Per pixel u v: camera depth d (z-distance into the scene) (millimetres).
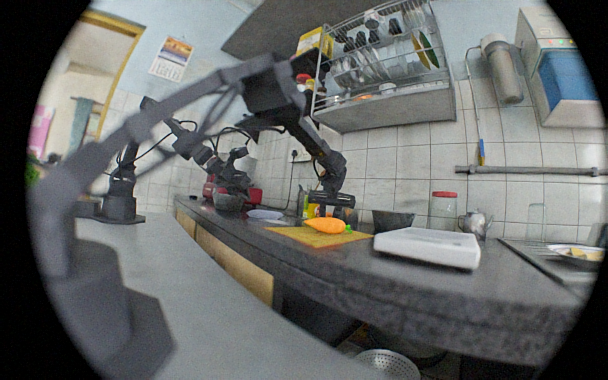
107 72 2008
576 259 122
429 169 689
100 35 1194
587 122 245
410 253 261
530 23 273
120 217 421
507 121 491
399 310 173
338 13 929
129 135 111
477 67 567
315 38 1022
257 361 122
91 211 355
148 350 85
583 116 238
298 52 1095
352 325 576
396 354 363
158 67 946
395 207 764
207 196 1055
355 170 916
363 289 209
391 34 793
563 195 336
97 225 322
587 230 255
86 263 77
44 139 1235
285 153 1289
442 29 664
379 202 815
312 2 856
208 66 1249
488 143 541
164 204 1084
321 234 447
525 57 391
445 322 139
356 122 829
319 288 247
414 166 731
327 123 880
